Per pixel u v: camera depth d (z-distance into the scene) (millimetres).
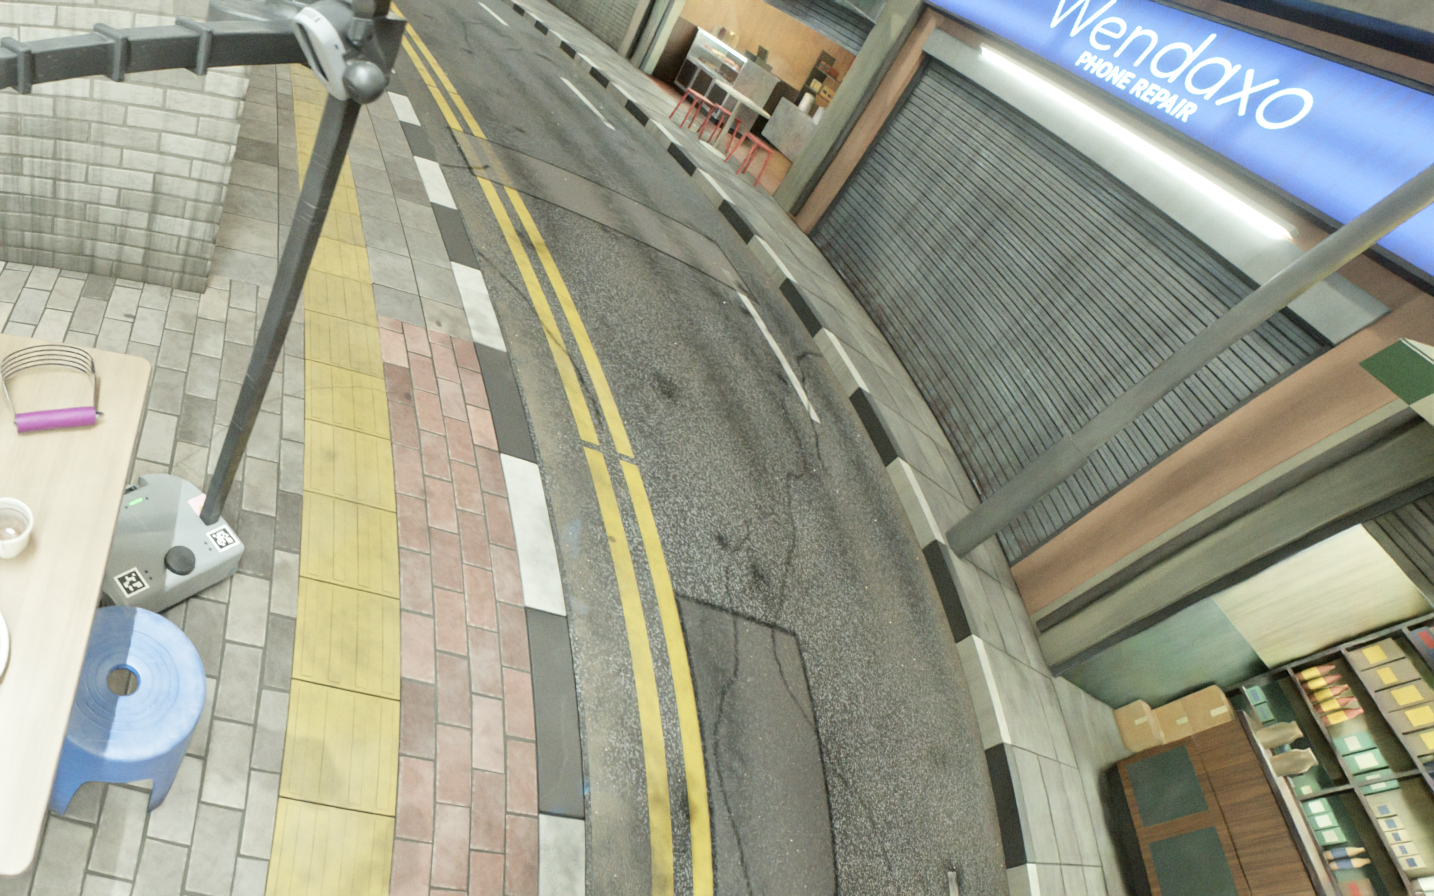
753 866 1244
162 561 1538
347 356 2154
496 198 2929
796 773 1364
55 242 2246
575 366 2217
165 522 1591
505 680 1560
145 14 1477
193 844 1378
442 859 1341
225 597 1675
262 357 1123
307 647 1607
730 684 1528
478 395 2091
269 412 2002
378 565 1732
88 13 1505
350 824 1389
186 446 1921
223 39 595
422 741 1483
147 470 1874
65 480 908
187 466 1884
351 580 1707
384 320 2270
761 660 1566
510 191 3004
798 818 1292
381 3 578
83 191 2038
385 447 1942
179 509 1611
